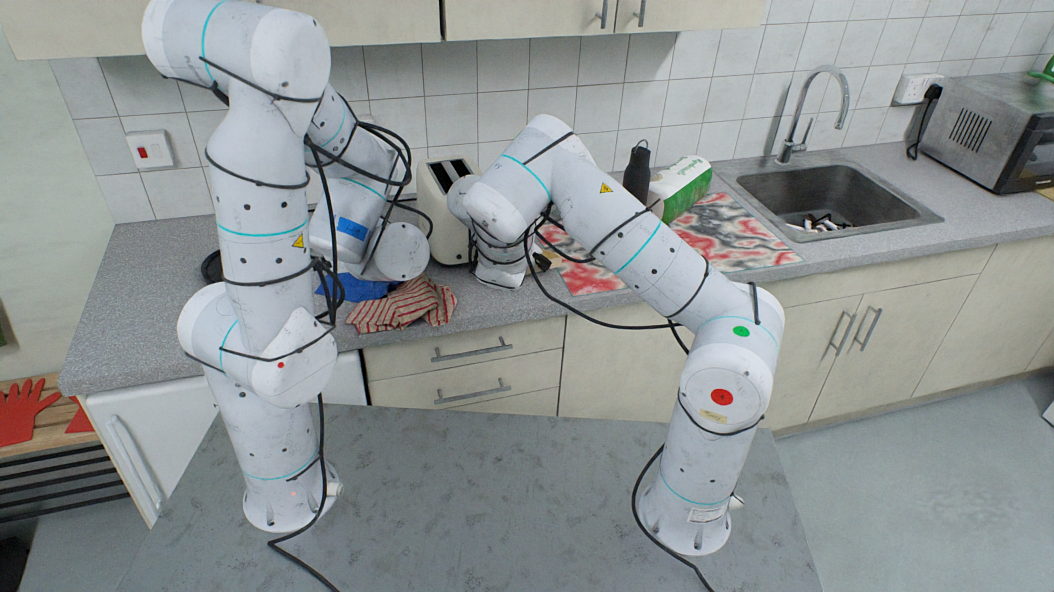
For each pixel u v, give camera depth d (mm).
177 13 684
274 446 984
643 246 904
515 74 1827
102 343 1371
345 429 1264
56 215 1685
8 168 1587
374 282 1521
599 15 1471
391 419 1289
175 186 1731
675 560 1073
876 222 2150
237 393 931
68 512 2064
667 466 1032
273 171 724
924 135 2305
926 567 2040
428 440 1251
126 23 1228
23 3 1164
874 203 2150
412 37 1396
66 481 1993
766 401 848
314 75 717
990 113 2065
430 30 1399
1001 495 2272
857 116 2292
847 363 2151
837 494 2245
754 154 2255
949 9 2139
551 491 1170
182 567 1028
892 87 2261
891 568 2032
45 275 1769
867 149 2348
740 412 870
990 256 2034
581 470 1210
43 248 1725
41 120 1547
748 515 1148
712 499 1015
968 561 2063
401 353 1547
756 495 1183
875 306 2008
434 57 1733
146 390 1358
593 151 2053
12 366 1898
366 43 1376
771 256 1751
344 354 1468
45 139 1573
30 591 1861
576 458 1232
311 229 1040
